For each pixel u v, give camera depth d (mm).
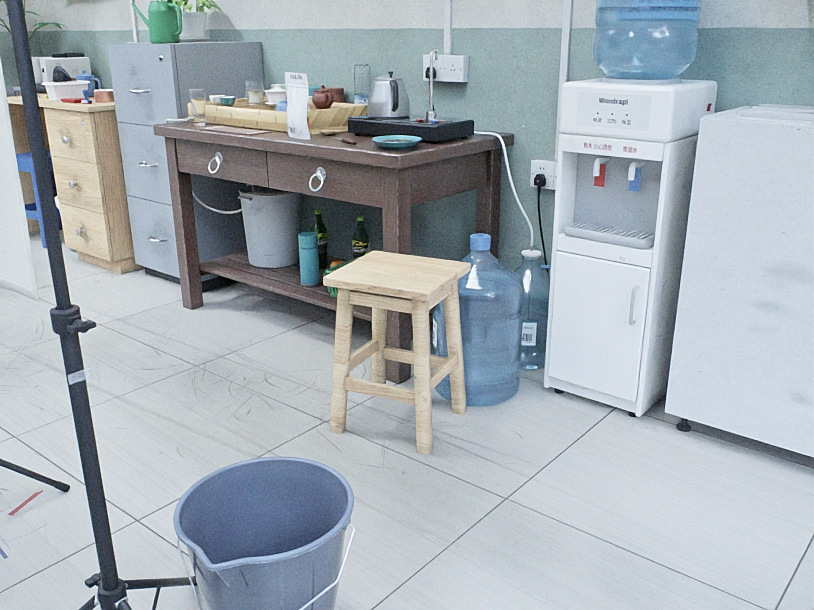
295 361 2576
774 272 1810
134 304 3115
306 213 3314
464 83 2628
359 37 2868
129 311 3038
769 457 1988
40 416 2217
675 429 2129
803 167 1710
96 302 3140
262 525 1496
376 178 2239
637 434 2104
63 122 3370
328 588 1269
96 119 3240
